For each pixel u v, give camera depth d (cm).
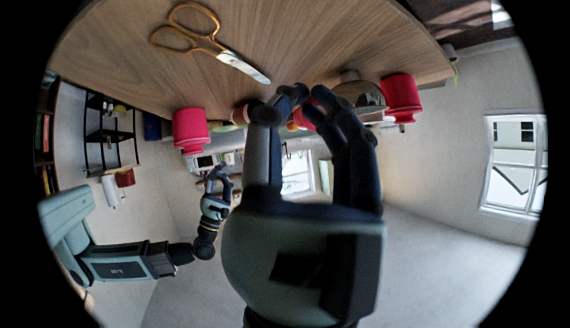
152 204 155.9
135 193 121.6
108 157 80.0
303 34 12.6
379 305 63.6
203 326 50.0
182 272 120.5
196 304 75.8
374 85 20.0
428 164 154.6
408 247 119.8
